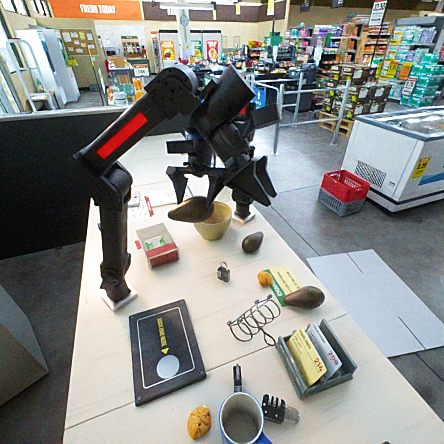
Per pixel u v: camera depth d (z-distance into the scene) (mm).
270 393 549
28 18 7545
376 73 8197
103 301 745
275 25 13284
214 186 557
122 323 687
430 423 505
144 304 736
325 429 498
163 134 2071
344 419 511
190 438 488
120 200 519
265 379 572
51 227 2169
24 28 6963
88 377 577
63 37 8734
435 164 2444
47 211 2083
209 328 674
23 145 1774
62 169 1950
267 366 595
